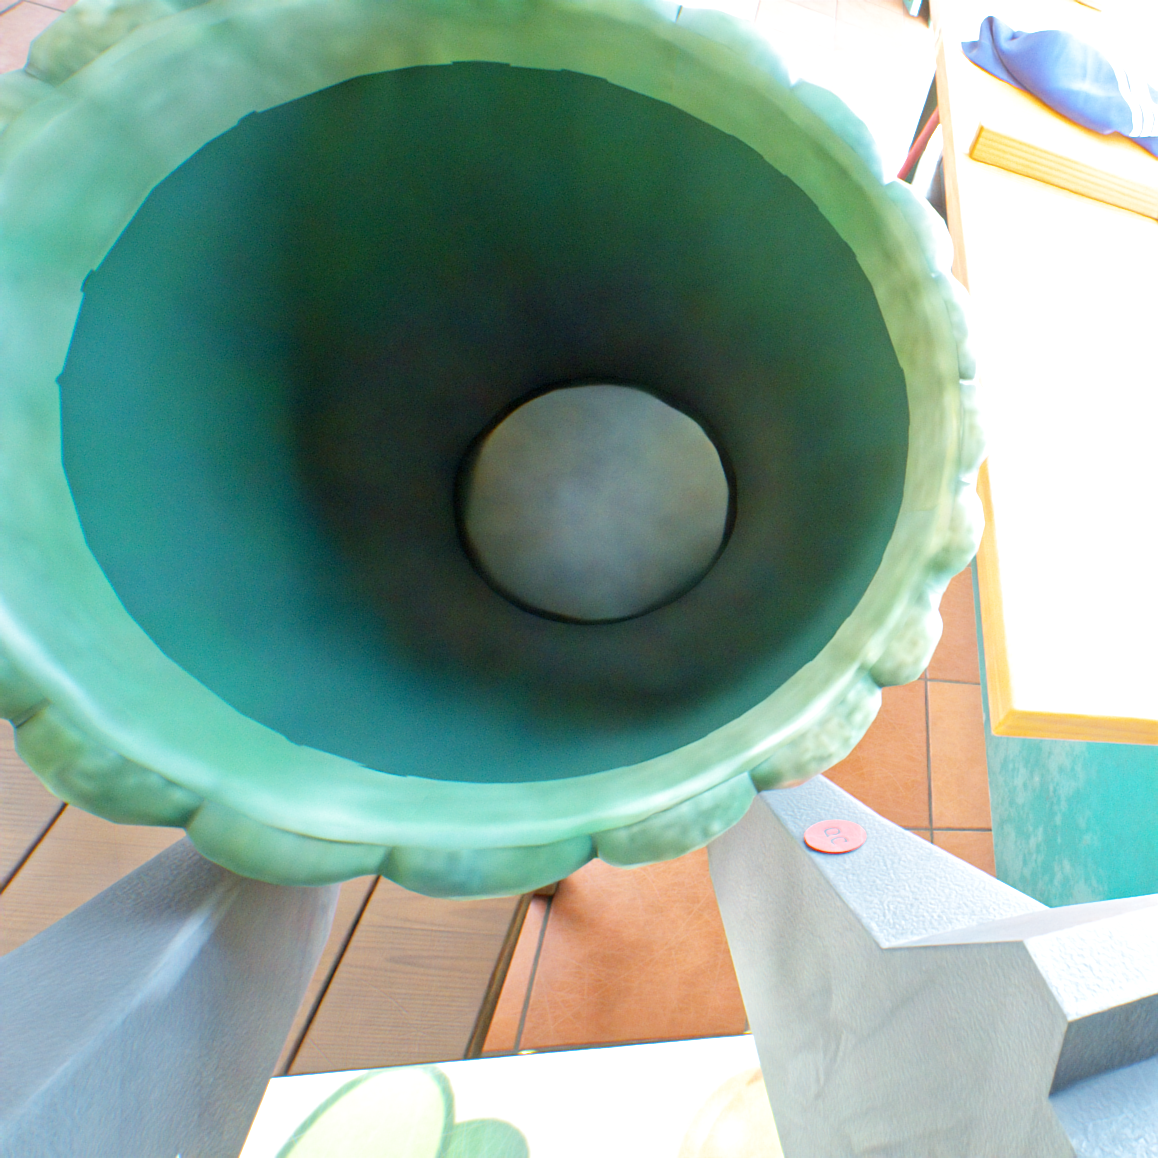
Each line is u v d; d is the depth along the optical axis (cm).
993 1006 5.6
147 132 6.8
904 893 7.6
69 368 6.9
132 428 7.6
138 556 7.3
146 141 6.9
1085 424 49.0
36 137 6.1
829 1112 7.7
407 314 11.5
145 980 5.6
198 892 6.5
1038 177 65.4
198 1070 6.4
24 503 6.3
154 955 5.9
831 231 9.9
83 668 6.1
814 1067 7.9
